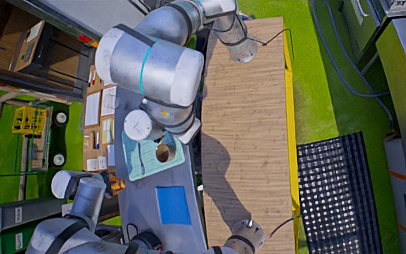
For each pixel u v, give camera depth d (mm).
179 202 758
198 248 704
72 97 1669
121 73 219
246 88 880
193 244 709
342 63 1894
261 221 725
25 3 485
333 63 1867
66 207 573
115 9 1182
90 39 934
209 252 374
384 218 1498
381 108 1771
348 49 1933
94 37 960
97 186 427
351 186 1586
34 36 1070
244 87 881
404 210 1291
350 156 1658
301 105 1794
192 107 433
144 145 835
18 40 1022
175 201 760
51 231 162
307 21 2026
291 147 1550
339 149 1677
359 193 1567
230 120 843
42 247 141
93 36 951
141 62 229
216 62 918
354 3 1461
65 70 1619
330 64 1893
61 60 1563
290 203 746
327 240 1457
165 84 250
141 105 498
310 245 1447
